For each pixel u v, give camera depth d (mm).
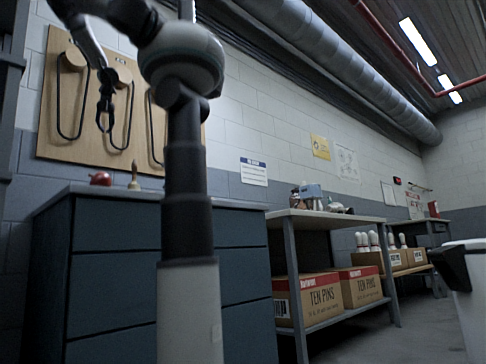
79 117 1494
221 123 2228
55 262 953
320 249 2765
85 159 1467
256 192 2322
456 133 5880
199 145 781
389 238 3394
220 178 2089
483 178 5488
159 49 769
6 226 1207
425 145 6251
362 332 2258
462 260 1116
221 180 2092
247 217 1440
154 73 813
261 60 2772
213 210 1302
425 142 5903
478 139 5615
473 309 1087
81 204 935
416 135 5488
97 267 925
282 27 2638
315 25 2768
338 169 3410
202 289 665
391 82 4894
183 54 771
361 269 2199
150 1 2023
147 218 1078
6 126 913
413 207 5040
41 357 930
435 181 6037
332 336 2215
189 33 769
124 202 1033
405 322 2455
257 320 1331
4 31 1315
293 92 3101
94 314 889
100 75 936
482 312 1059
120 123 1641
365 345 1944
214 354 648
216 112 2218
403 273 2723
